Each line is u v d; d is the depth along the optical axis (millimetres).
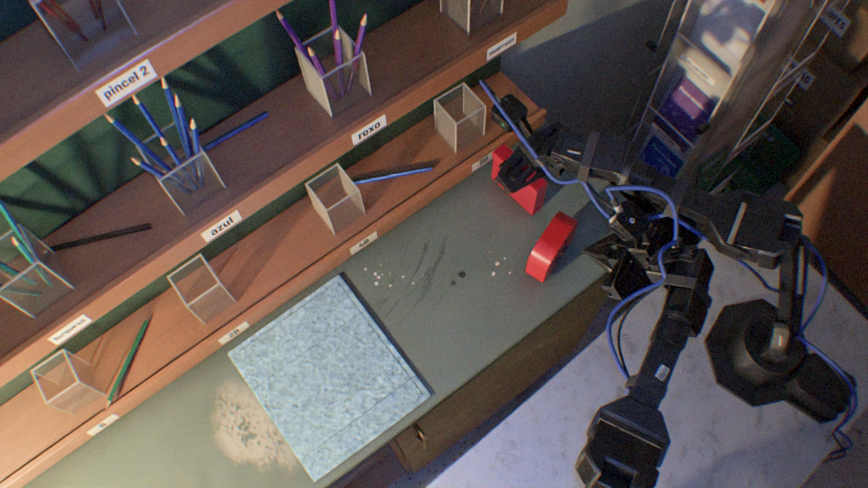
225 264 1226
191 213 915
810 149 2093
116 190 935
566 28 1480
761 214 946
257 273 1217
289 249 1235
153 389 1142
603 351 1273
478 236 1275
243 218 937
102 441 1128
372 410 1142
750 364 1185
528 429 1217
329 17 956
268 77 970
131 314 1191
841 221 1899
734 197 966
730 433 1199
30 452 1085
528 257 1255
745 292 1313
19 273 842
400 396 1150
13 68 633
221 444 1125
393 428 1132
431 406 1147
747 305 1292
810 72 1917
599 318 2117
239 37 875
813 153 2092
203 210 916
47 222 887
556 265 1247
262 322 1215
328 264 1220
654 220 1080
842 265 1997
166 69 650
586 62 1683
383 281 1243
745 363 1196
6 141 582
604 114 2052
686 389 1237
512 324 1203
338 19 972
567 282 1233
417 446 1465
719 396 1229
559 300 1219
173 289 1208
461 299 1225
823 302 1298
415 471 1791
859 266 1932
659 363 898
